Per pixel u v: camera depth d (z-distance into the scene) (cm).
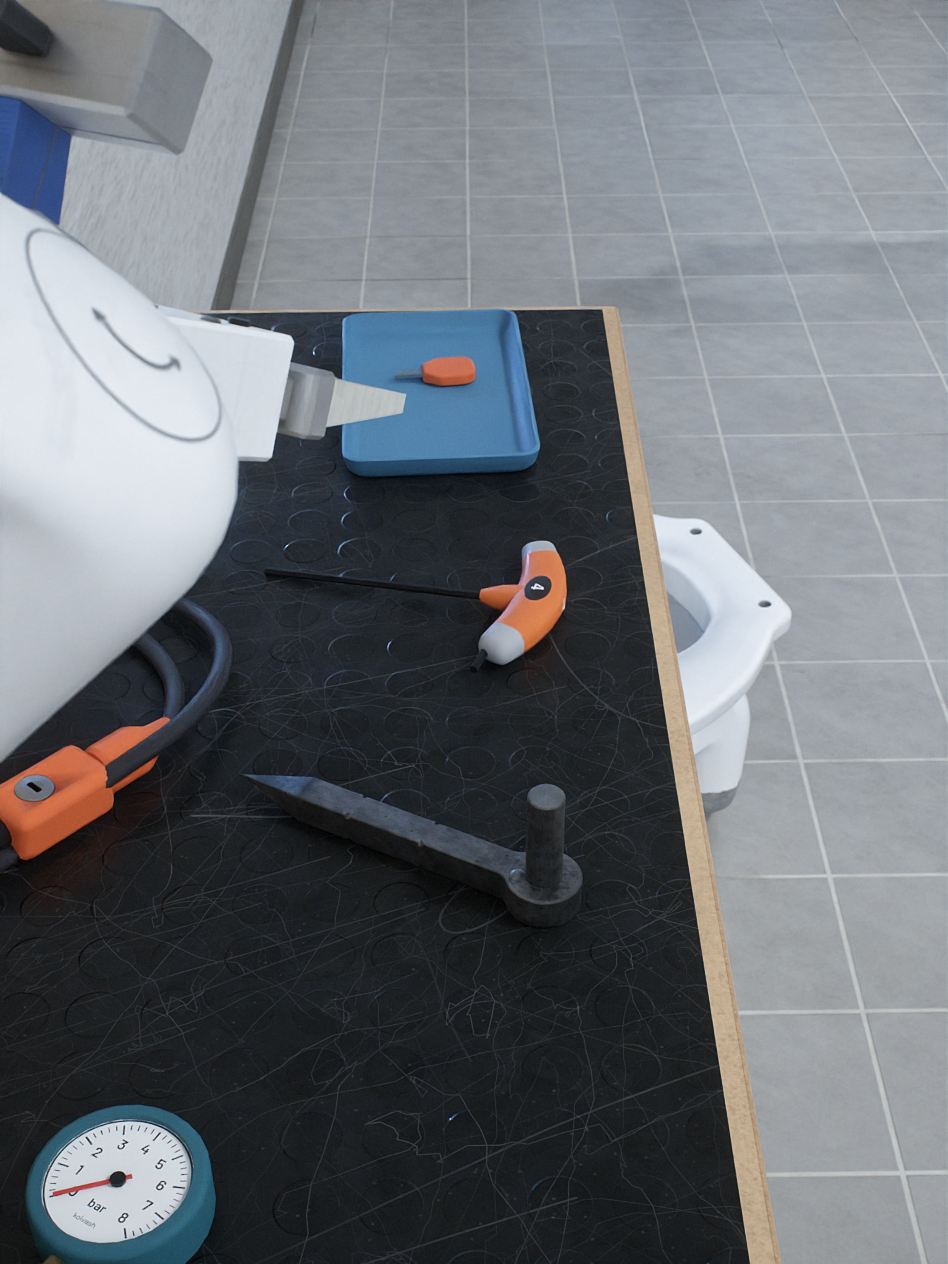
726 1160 64.5
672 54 447.6
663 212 363.8
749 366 307.5
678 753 83.9
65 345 25.9
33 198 40.0
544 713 86.0
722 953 73.3
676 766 83.1
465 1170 64.2
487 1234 62.0
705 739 197.9
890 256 345.1
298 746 84.1
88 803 78.3
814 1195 168.0
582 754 83.4
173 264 270.7
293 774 82.4
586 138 399.0
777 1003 187.8
